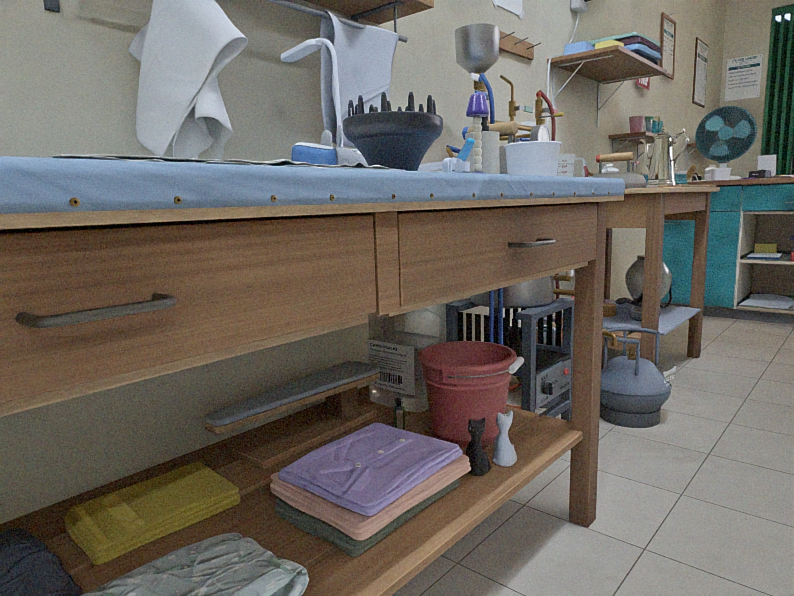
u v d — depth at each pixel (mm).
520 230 950
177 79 962
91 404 1085
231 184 488
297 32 1371
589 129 2732
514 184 856
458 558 1233
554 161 1087
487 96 1515
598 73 2562
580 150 2676
